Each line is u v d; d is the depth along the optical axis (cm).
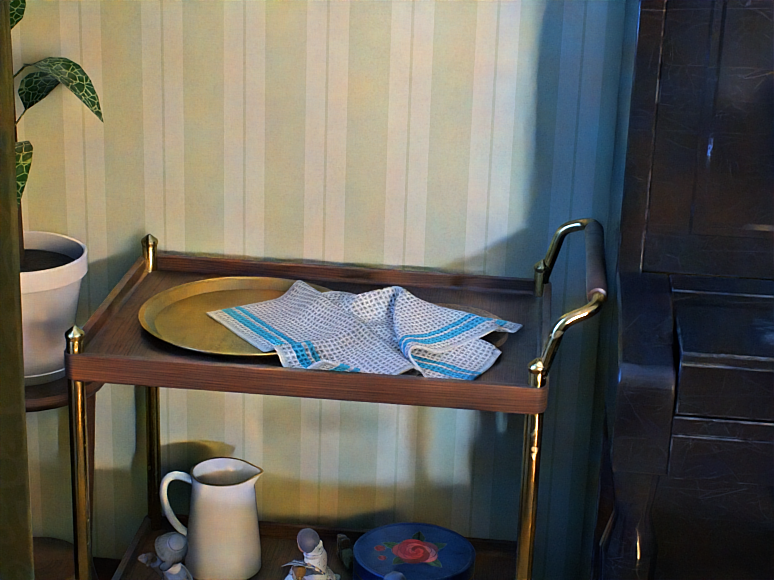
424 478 269.2
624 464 196.8
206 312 235.5
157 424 261.9
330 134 251.2
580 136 247.0
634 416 194.6
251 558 253.2
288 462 271.0
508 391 208.5
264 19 246.3
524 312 240.7
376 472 269.8
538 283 246.5
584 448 264.3
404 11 243.6
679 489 223.8
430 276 249.4
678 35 203.1
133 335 226.8
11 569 228.5
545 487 267.4
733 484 222.7
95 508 277.9
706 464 195.7
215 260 252.3
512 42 243.4
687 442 195.0
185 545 233.0
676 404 193.8
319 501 272.8
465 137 249.0
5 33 200.4
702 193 208.8
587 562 240.9
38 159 257.8
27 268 243.7
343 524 273.8
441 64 245.6
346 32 245.6
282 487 272.7
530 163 249.3
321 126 250.9
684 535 226.1
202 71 250.0
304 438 269.2
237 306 238.3
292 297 239.6
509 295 247.6
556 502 268.1
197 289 243.1
